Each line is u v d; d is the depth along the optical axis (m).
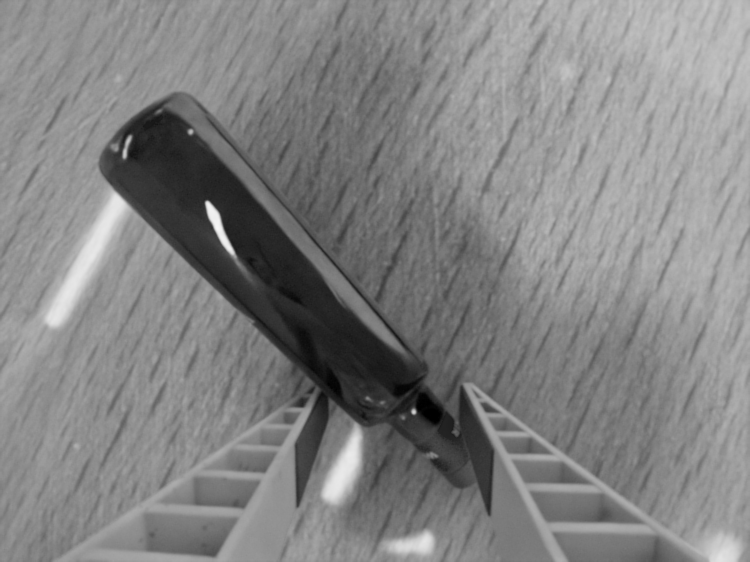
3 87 0.216
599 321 0.187
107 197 0.207
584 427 0.184
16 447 0.201
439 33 0.202
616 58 0.195
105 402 0.199
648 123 0.192
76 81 0.213
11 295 0.207
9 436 0.201
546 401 0.186
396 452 0.188
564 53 0.197
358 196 0.198
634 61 0.194
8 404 0.203
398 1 0.204
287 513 0.109
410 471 0.187
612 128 0.193
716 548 0.176
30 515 0.198
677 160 0.190
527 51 0.198
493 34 0.200
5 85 0.216
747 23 0.192
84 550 0.071
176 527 0.083
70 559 0.069
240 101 0.206
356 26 0.205
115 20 0.214
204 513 0.083
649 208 0.189
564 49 0.197
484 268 0.192
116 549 0.077
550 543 0.074
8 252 0.208
